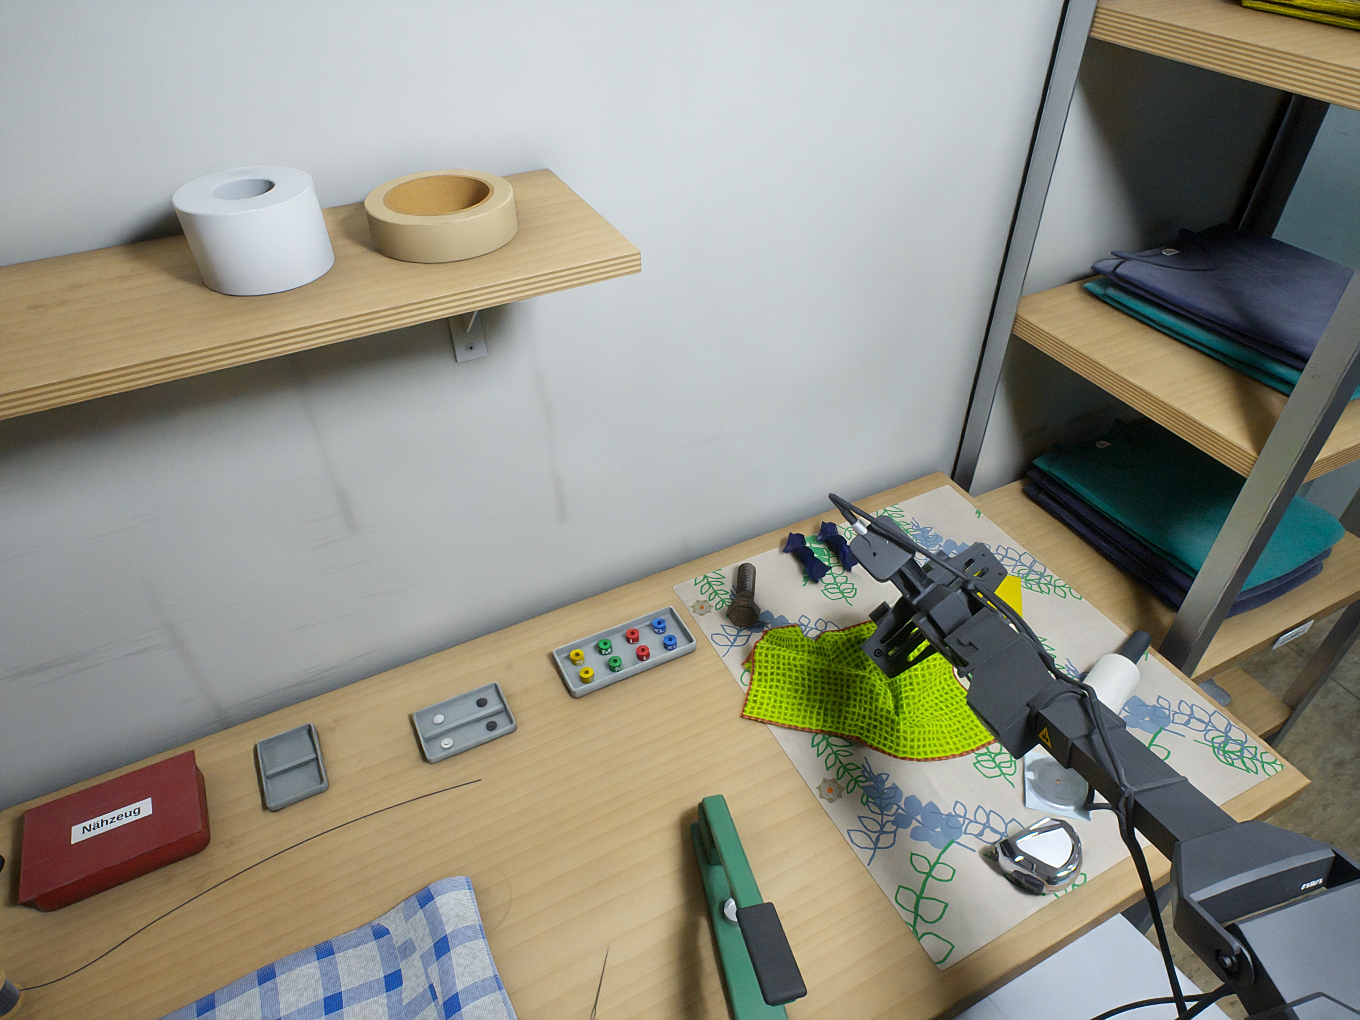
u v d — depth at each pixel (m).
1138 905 1.121
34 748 0.896
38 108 0.603
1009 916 0.815
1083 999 0.836
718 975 0.779
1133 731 0.968
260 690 0.987
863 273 1.038
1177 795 0.538
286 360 0.783
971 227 1.075
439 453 0.913
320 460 0.855
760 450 1.134
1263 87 1.172
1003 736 0.632
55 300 0.601
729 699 1.006
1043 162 1.024
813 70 0.855
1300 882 0.486
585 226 0.688
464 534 0.991
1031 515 1.366
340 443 0.855
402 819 0.896
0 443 0.715
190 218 0.572
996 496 1.402
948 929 0.807
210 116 0.651
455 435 0.909
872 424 1.207
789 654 1.001
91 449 0.751
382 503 0.917
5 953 0.798
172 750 0.961
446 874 0.851
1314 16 0.838
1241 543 0.945
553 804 0.907
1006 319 1.152
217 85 0.642
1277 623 1.193
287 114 0.673
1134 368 1.031
